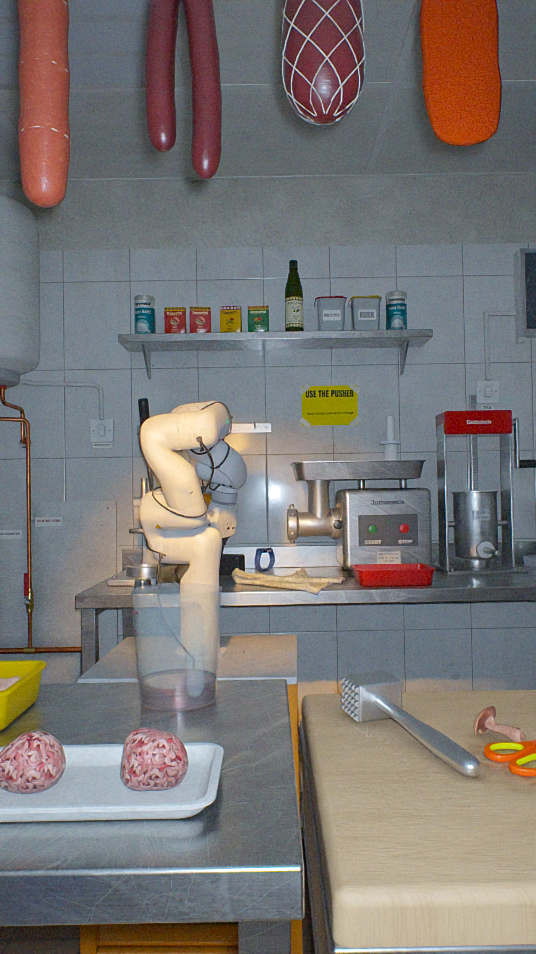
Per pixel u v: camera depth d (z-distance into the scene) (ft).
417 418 8.279
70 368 8.273
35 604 8.163
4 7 5.334
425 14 2.464
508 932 1.592
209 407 5.221
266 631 8.215
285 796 1.964
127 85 6.377
